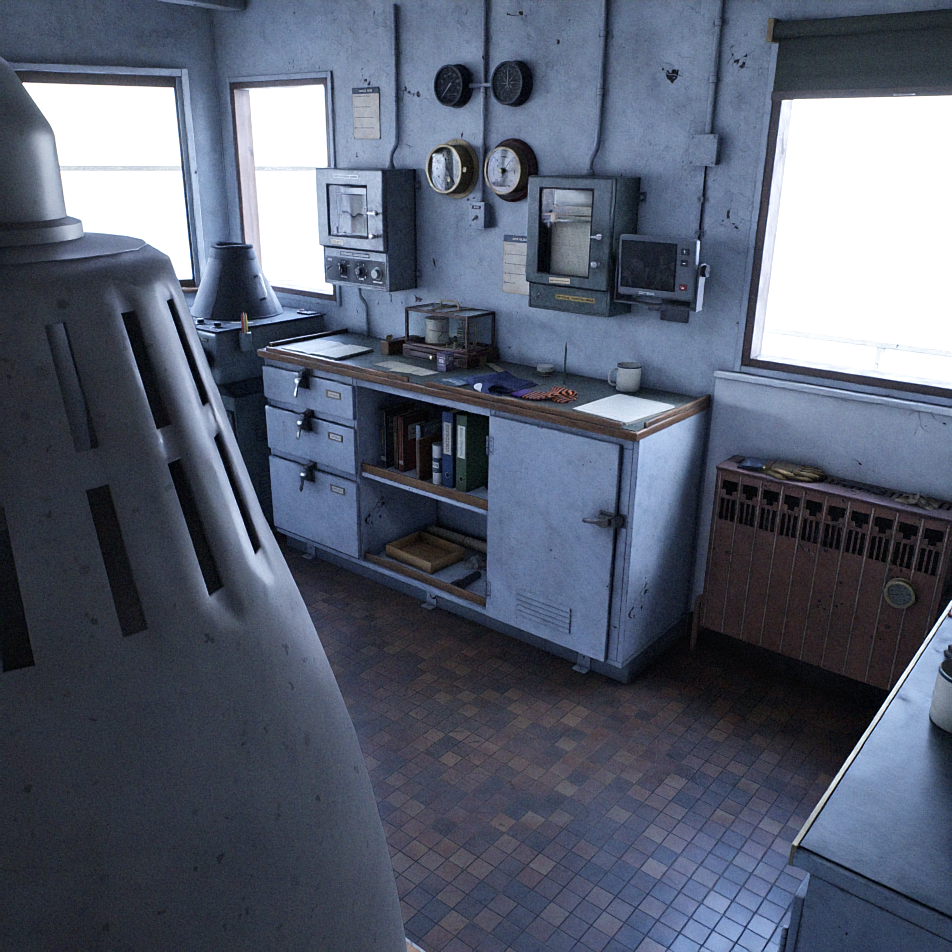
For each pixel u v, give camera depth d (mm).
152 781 152
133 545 151
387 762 2584
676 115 2781
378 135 3559
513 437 2912
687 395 3008
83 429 178
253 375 3763
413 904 2099
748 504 2969
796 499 2859
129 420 151
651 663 3101
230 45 3962
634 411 2776
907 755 1277
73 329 143
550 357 3327
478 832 2323
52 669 143
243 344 3633
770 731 2746
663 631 3118
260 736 170
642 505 2751
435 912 2078
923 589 2547
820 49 2450
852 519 2762
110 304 149
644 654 3034
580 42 2916
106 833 147
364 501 3531
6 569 172
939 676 1330
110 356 148
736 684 2987
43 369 140
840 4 2415
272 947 168
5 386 137
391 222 3453
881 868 1074
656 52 2767
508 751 2638
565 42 2950
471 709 2835
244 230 4234
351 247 3562
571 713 2821
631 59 2824
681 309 2778
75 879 144
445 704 2859
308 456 3615
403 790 2472
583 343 3220
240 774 165
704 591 3006
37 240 153
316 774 184
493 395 2908
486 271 3407
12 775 140
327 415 3499
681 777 2538
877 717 1359
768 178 2651
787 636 2856
